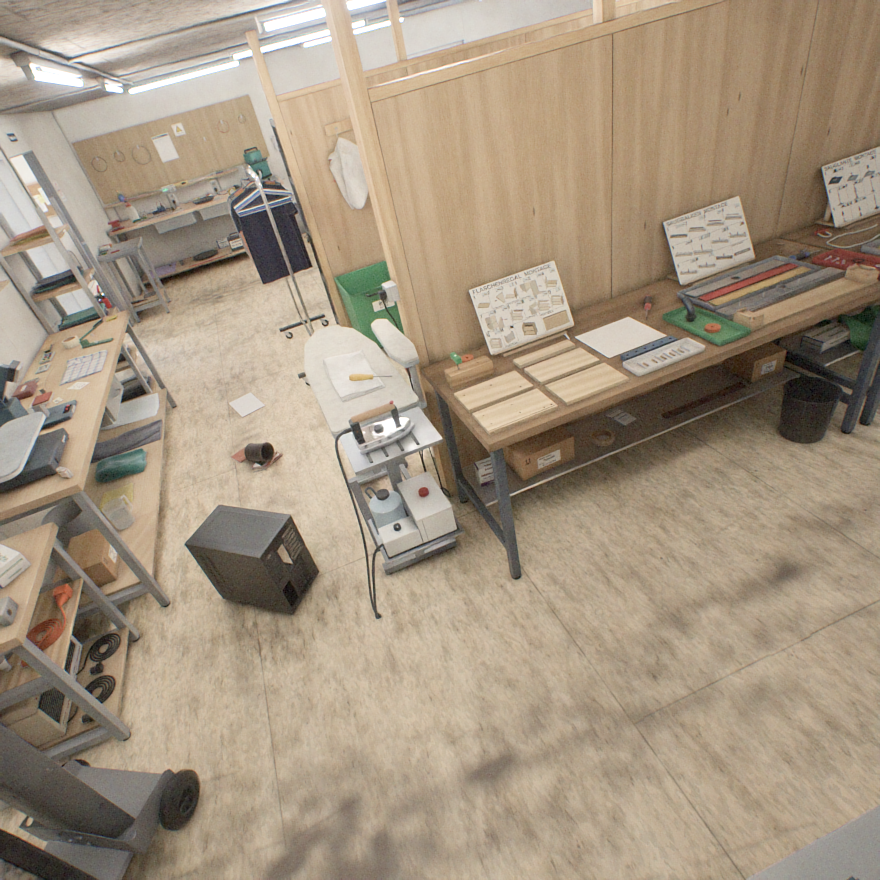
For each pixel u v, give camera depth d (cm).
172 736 222.6
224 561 246.4
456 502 295.9
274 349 517.3
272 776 201.1
